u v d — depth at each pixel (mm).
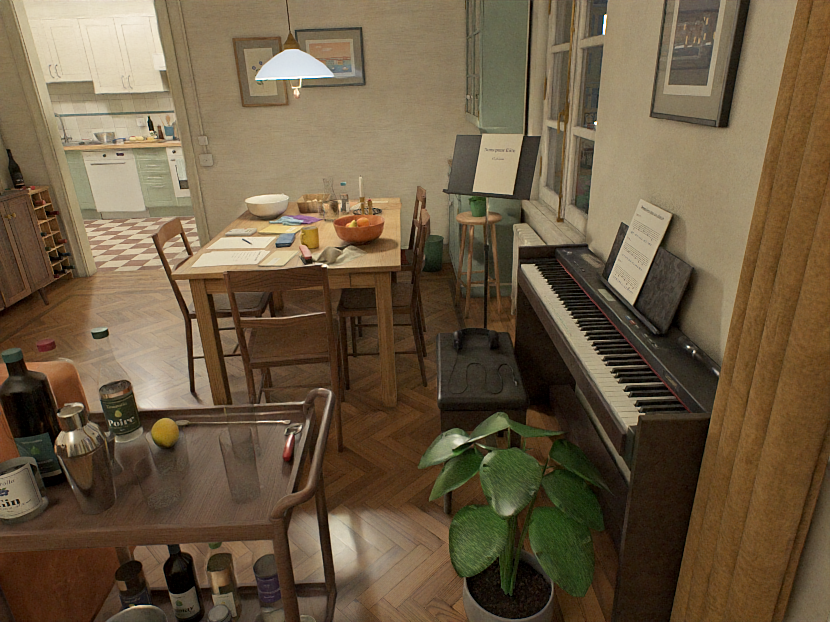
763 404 989
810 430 930
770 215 941
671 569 1356
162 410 1396
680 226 1664
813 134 838
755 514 1036
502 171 2625
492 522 1291
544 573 1559
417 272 2662
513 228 3516
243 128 4427
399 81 4309
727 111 1393
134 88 6591
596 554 1866
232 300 2109
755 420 1009
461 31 4183
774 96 1230
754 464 1032
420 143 4487
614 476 2062
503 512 1211
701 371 1395
